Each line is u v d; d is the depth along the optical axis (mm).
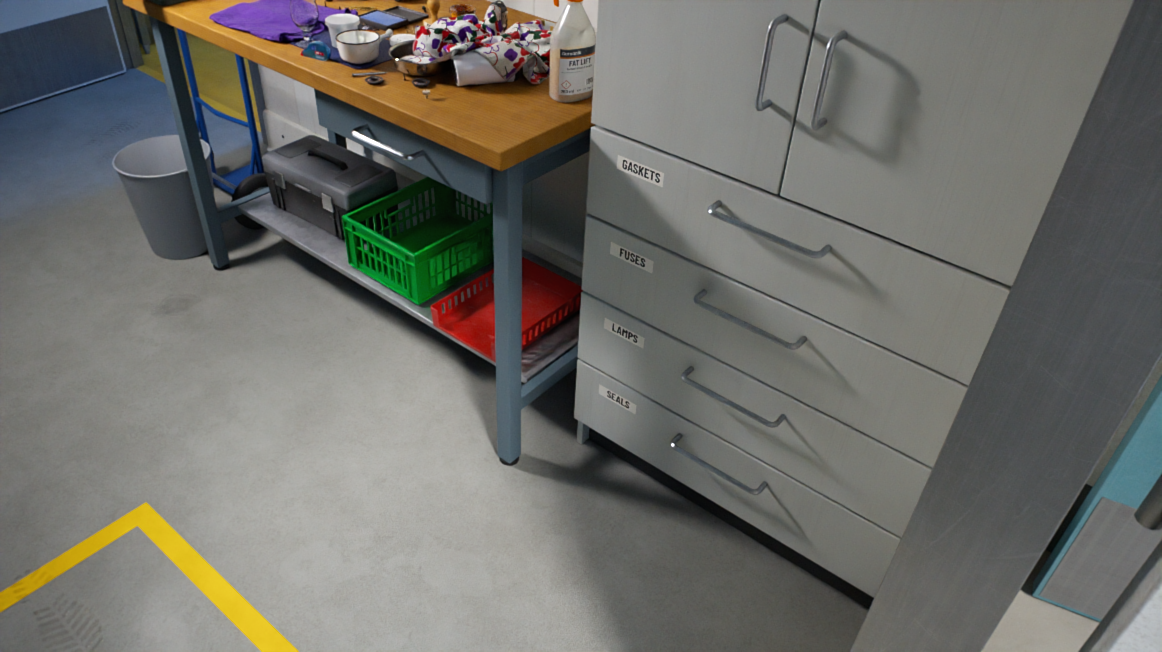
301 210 2637
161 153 2816
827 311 1511
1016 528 712
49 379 2318
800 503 1778
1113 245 561
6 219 2955
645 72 1523
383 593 1840
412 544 1947
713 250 1614
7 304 2573
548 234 2638
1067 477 660
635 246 1740
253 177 2864
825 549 1794
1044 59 1103
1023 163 1181
